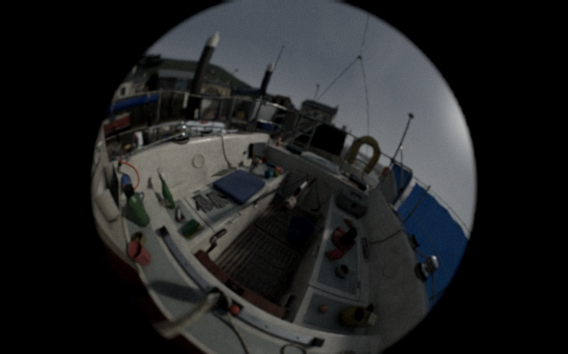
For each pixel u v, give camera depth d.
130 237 0.197
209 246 0.605
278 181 1.333
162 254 0.264
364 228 1.028
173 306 0.138
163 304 0.118
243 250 0.897
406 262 0.374
